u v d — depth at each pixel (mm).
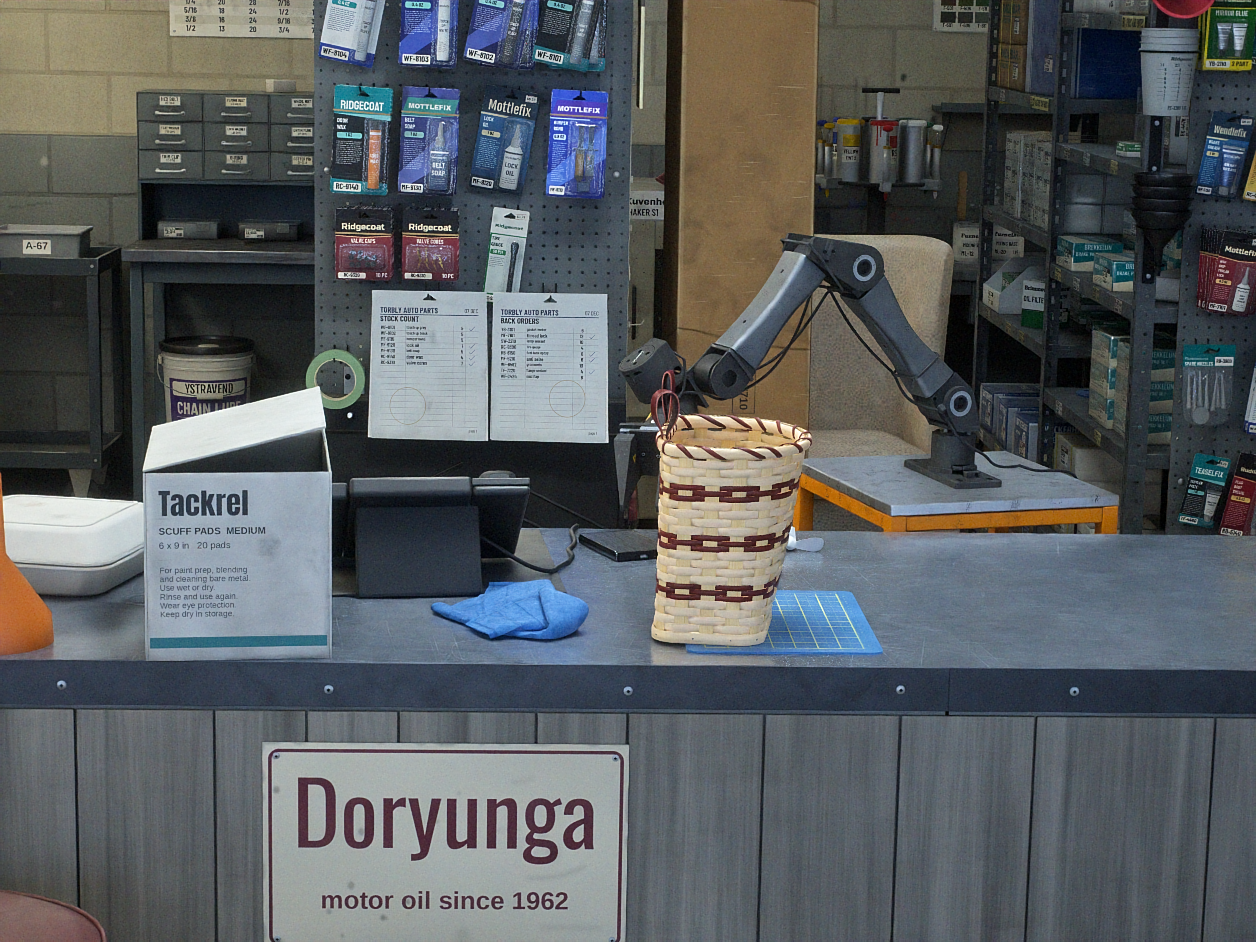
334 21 4844
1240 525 5211
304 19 8566
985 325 6991
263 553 2757
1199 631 2984
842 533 3494
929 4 8645
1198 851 2849
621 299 5012
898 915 2849
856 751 2812
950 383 3696
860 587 3174
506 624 2885
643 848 2823
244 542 2752
